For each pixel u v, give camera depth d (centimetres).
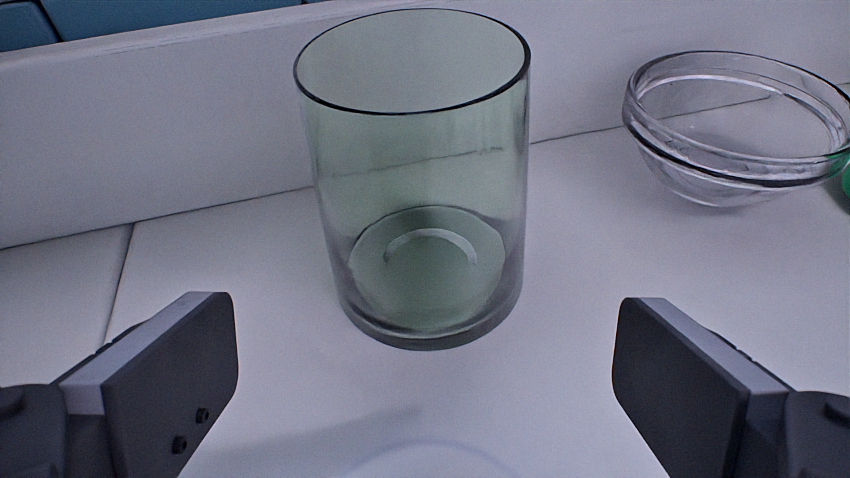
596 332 17.0
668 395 7.6
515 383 15.8
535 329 17.2
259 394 16.0
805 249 19.2
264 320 18.1
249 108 19.9
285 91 19.8
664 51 23.0
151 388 6.6
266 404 15.7
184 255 20.7
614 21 21.3
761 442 5.7
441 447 14.5
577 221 21.0
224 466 14.4
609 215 21.1
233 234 21.5
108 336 18.0
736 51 24.1
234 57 18.3
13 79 16.9
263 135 20.8
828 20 24.2
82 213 21.2
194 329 7.9
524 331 17.2
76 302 19.2
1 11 18.1
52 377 16.8
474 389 15.8
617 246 19.8
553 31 20.9
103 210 21.3
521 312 17.8
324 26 18.4
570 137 25.4
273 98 19.8
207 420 8.1
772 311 17.2
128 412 6.1
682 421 7.2
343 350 17.0
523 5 19.8
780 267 18.6
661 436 7.8
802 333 16.6
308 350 17.1
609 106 24.5
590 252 19.7
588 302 18.0
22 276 20.3
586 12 20.7
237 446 14.8
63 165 19.5
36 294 19.6
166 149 20.2
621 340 9.5
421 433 14.8
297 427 15.2
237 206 22.8
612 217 21.0
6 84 16.9
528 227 20.9
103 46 17.1
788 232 19.9
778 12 23.1
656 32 22.2
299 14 18.1
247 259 20.4
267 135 20.9
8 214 20.3
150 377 6.6
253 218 22.2
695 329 7.7
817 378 15.4
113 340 7.8
